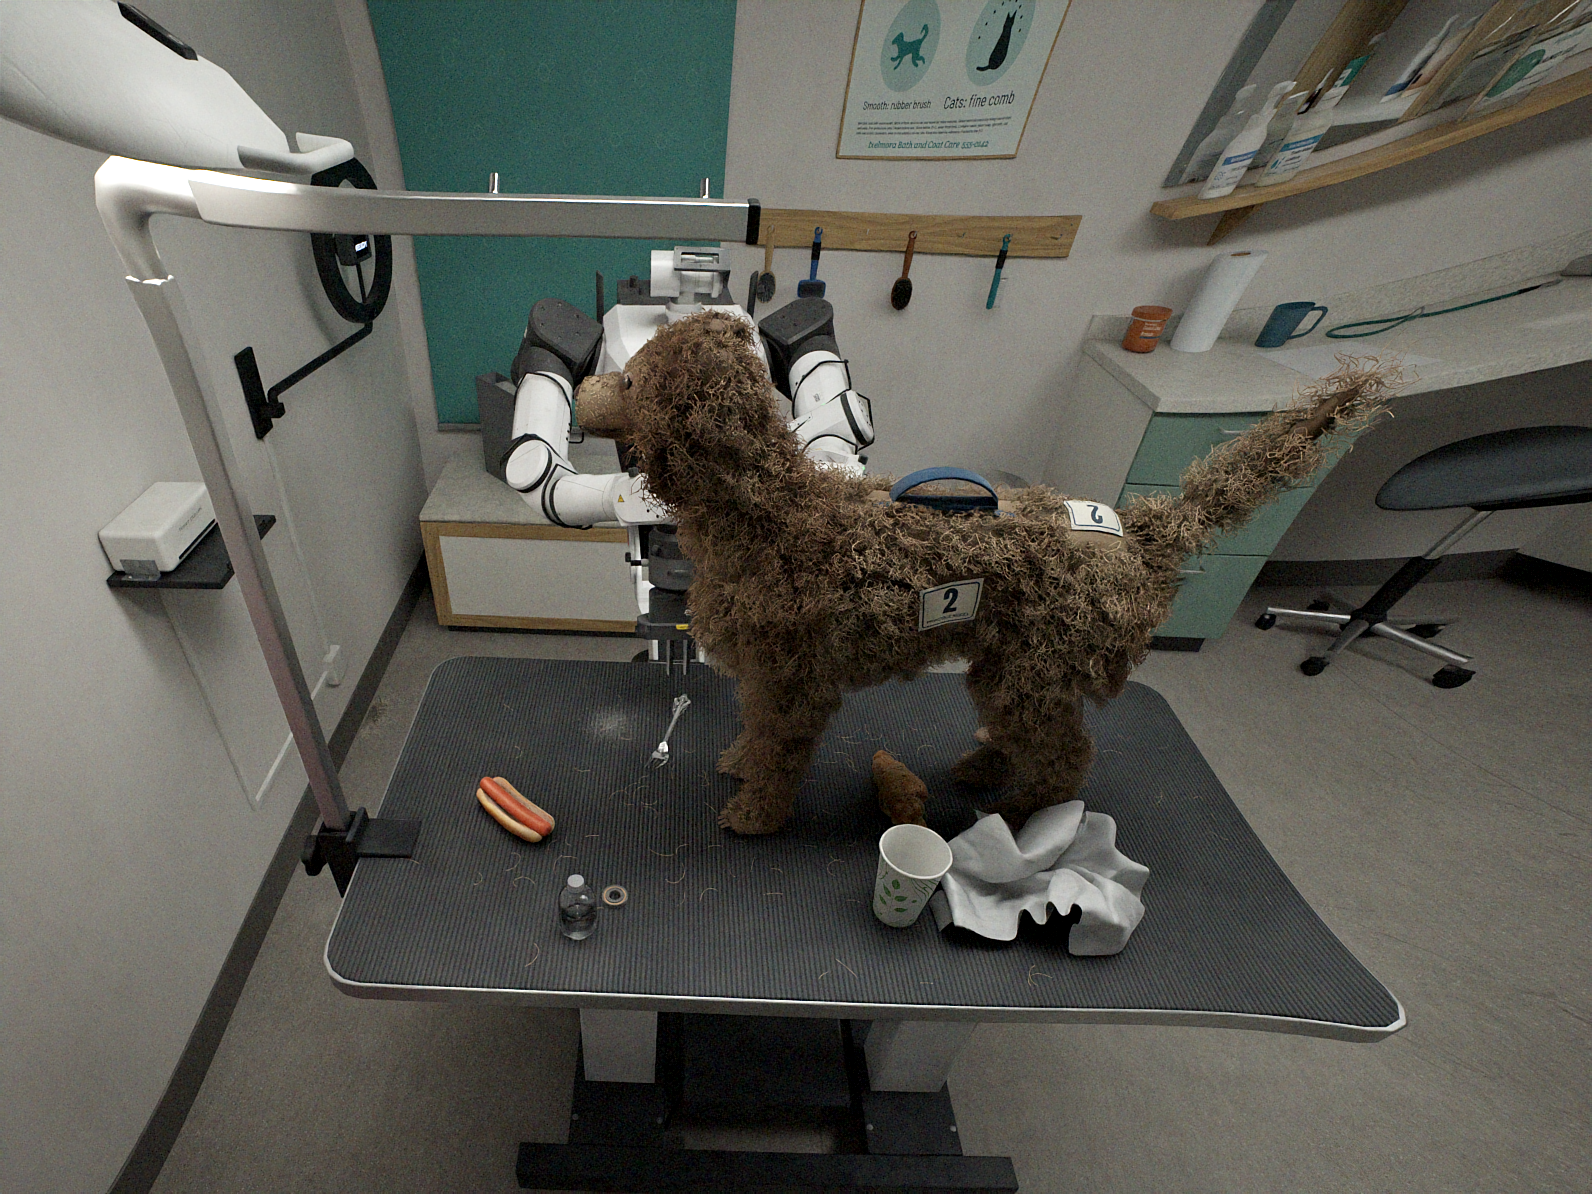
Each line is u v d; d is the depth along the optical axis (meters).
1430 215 2.527
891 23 2.182
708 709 1.266
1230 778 2.398
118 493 1.341
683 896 0.998
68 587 1.237
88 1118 1.338
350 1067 1.685
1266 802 2.326
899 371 2.755
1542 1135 1.714
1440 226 2.545
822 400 1.238
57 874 1.236
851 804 1.121
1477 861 2.193
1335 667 2.831
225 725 1.720
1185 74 2.287
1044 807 1.019
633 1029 1.461
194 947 1.620
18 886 1.167
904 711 1.273
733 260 2.544
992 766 1.122
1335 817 2.289
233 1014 1.764
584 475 1.183
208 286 1.580
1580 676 2.780
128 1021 1.415
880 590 0.802
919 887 0.905
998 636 0.876
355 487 2.385
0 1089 1.180
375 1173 1.529
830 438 1.134
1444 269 2.595
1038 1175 1.552
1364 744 2.527
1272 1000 0.907
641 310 1.361
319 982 1.832
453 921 0.963
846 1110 1.541
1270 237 2.503
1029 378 2.751
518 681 1.308
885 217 2.432
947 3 2.170
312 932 1.930
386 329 2.565
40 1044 1.229
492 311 2.644
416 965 0.918
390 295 2.582
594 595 2.729
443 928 0.956
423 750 1.182
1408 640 2.763
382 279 2.123
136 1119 1.452
